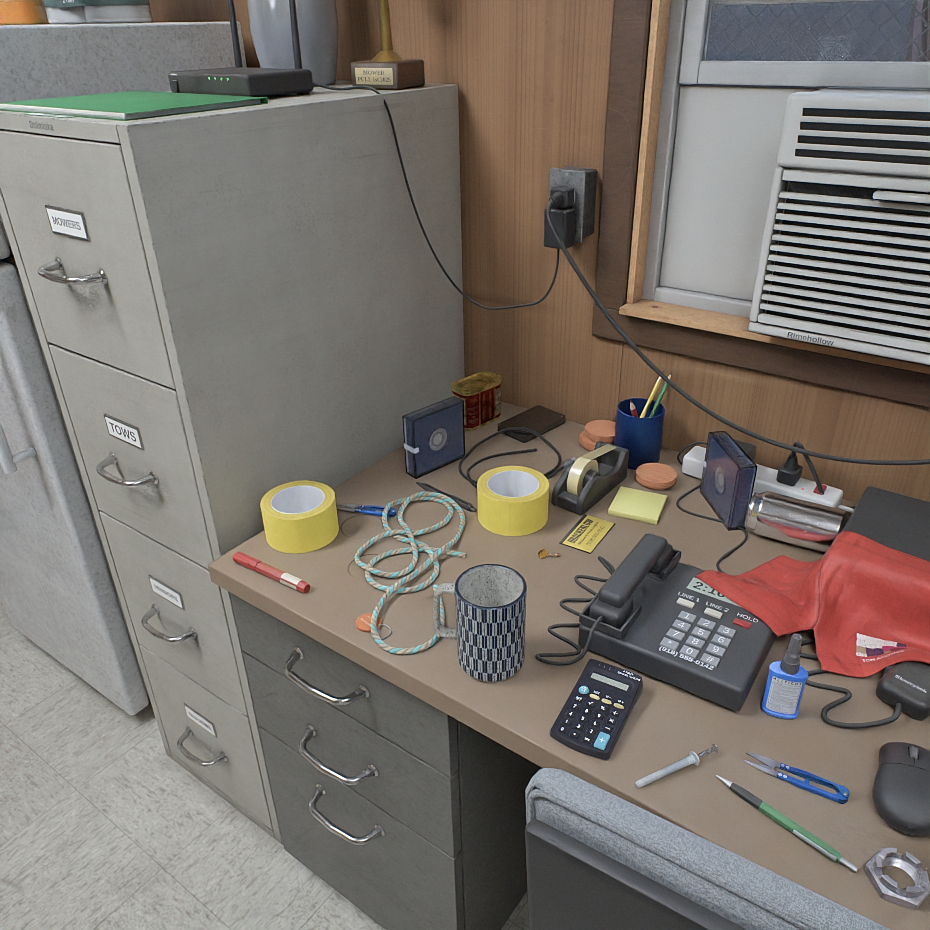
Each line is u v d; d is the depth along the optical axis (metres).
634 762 0.821
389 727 1.066
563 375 1.483
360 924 1.420
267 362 1.174
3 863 1.540
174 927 1.423
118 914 1.446
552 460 1.380
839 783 0.795
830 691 0.901
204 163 0.998
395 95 1.235
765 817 0.763
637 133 1.202
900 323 1.046
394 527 1.208
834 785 0.785
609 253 1.310
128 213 0.975
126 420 1.207
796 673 0.838
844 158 0.990
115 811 1.634
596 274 1.342
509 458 1.389
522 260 1.432
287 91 1.184
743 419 1.303
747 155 1.178
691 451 1.319
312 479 1.327
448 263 1.465
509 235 1.427
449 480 1.328
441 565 1.122
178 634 1.433
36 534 1.665
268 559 1.143
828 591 0.969
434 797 1.071
